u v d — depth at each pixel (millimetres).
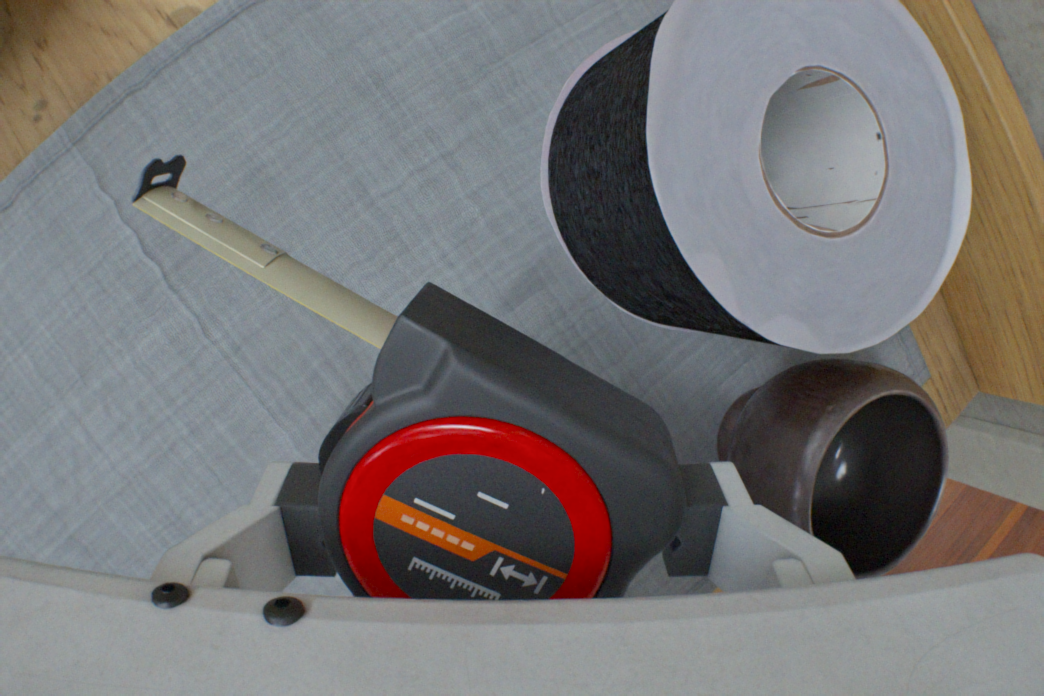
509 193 277
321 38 249
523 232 280
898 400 271
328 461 115
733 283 201
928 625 85
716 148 196
